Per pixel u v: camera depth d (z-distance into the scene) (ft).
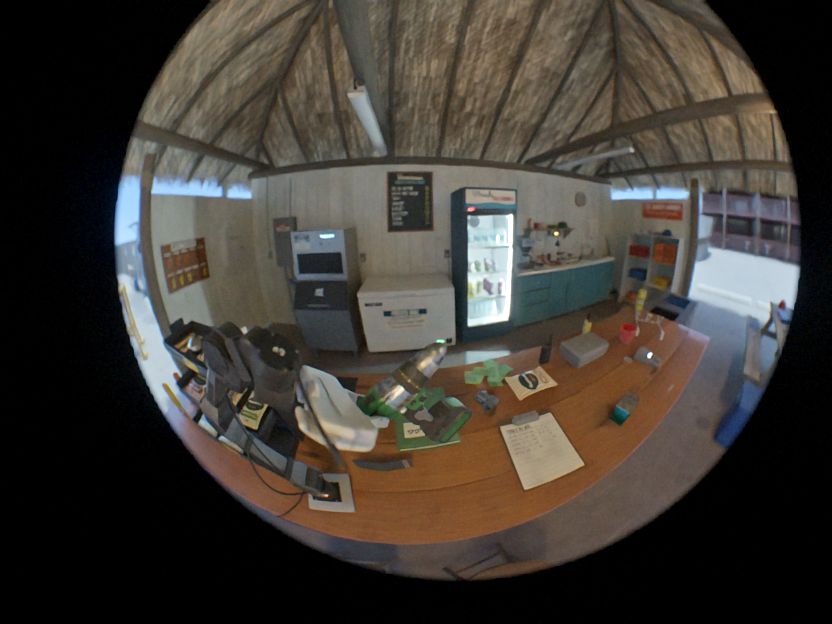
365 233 8.442
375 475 0.951
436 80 6.354
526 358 3.015
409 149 9.429
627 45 3.794
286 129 6.308
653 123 3.482
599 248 12.125
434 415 0.994
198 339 0.746
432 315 7.235
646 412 1.188
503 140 9.718
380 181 8.337
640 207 9.651
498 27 4.447
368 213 8.375
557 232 10.137
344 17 1.317
